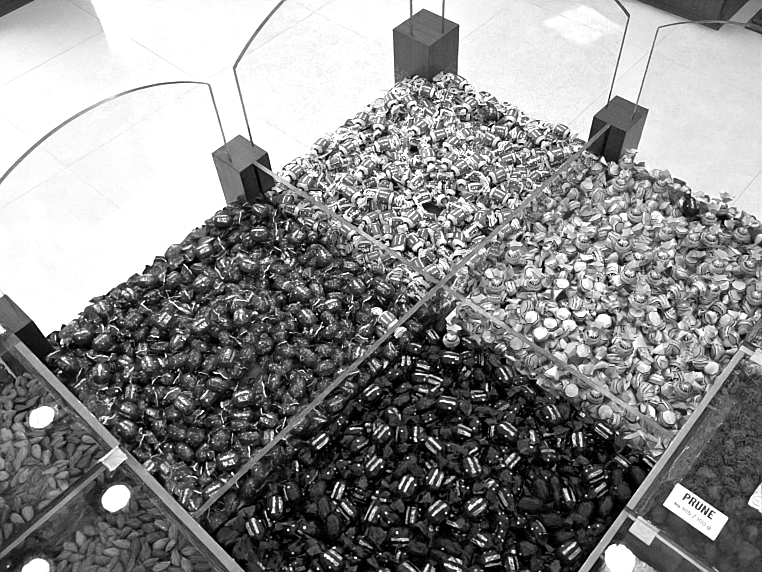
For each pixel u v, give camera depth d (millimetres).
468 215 1234
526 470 934
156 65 2968
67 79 2937
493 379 1040
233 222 1247
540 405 1011
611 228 1183
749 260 1116
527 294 1111
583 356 1041
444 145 1270
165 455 997
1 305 1070
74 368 1067
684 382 982
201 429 998
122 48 3051
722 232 1187
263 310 1059
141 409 1028
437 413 975
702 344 1060
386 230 1208
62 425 995
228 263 1182
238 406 995
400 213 1239
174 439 998
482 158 1275
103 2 3275
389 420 957
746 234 1152
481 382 1031
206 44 3041
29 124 2775
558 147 1347
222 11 3187
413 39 1427
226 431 996
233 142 1266
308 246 1212
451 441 941
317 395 1039
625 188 1234
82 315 1147
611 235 1164
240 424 997
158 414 1022
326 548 880
